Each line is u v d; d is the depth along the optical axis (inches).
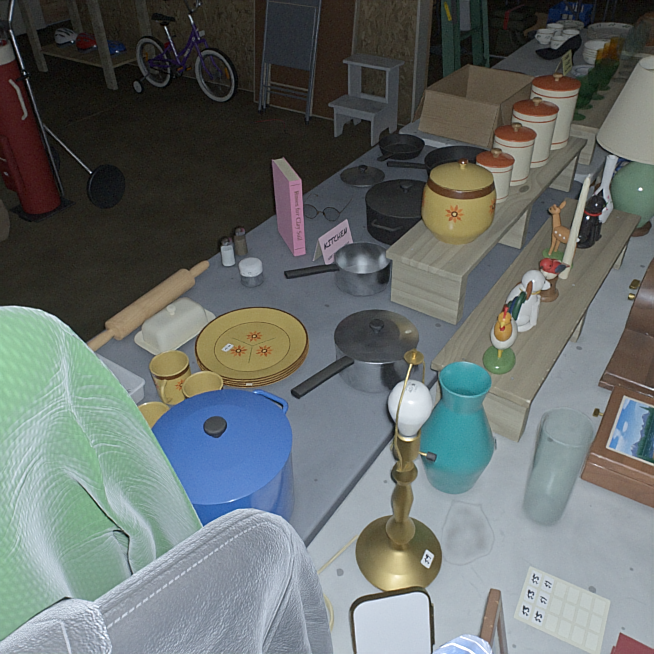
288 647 14.08
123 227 134.95
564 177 80.21
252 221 135.54
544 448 48.83
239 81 199.10
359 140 167.42
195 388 51.84
